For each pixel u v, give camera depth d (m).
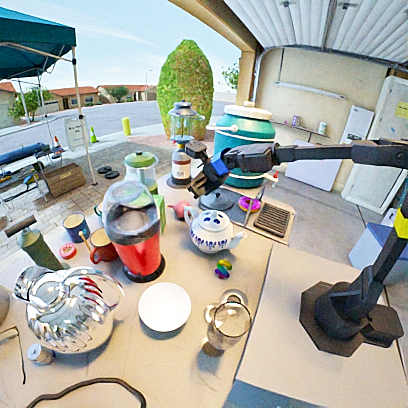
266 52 2.286
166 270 0.481
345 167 2.475
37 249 0.306
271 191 2.481
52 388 0.178
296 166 2.862
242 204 0.754
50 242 0.490
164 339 0.316
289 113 2.627
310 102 2.344
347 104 2.024
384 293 1.036
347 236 1.709
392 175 1.880
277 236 0.637
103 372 0.231
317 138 2.555
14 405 0.133
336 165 2.470
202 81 3.451
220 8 1.172
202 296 0.421
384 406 0.147
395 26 0.721
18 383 0.162
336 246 1.569
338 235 1.722
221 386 0.239
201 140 4.641
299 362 0.250
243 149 0.338
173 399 0.213
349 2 0.704
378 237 1.056
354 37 1.129
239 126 0.511
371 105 1.812
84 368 0.227
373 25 0.831
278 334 0.307
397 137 1.638
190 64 3.161
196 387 0.236
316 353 0.261
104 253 0.448
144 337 0.313
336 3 0.767
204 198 0.799
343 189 2.612
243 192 0.604
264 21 1.313
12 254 1.068
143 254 0.376
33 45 1.354
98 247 0.430
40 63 1.938
